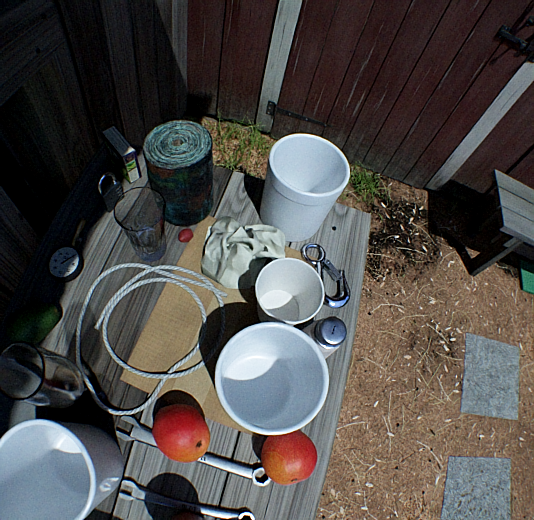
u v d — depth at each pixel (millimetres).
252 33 1306
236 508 396
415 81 1303
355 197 1767
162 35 1126
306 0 1106
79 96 811
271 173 472
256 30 1289
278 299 523
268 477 411
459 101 1319
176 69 1401
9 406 385
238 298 522
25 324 393
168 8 1066
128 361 453
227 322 504
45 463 350
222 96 1643
